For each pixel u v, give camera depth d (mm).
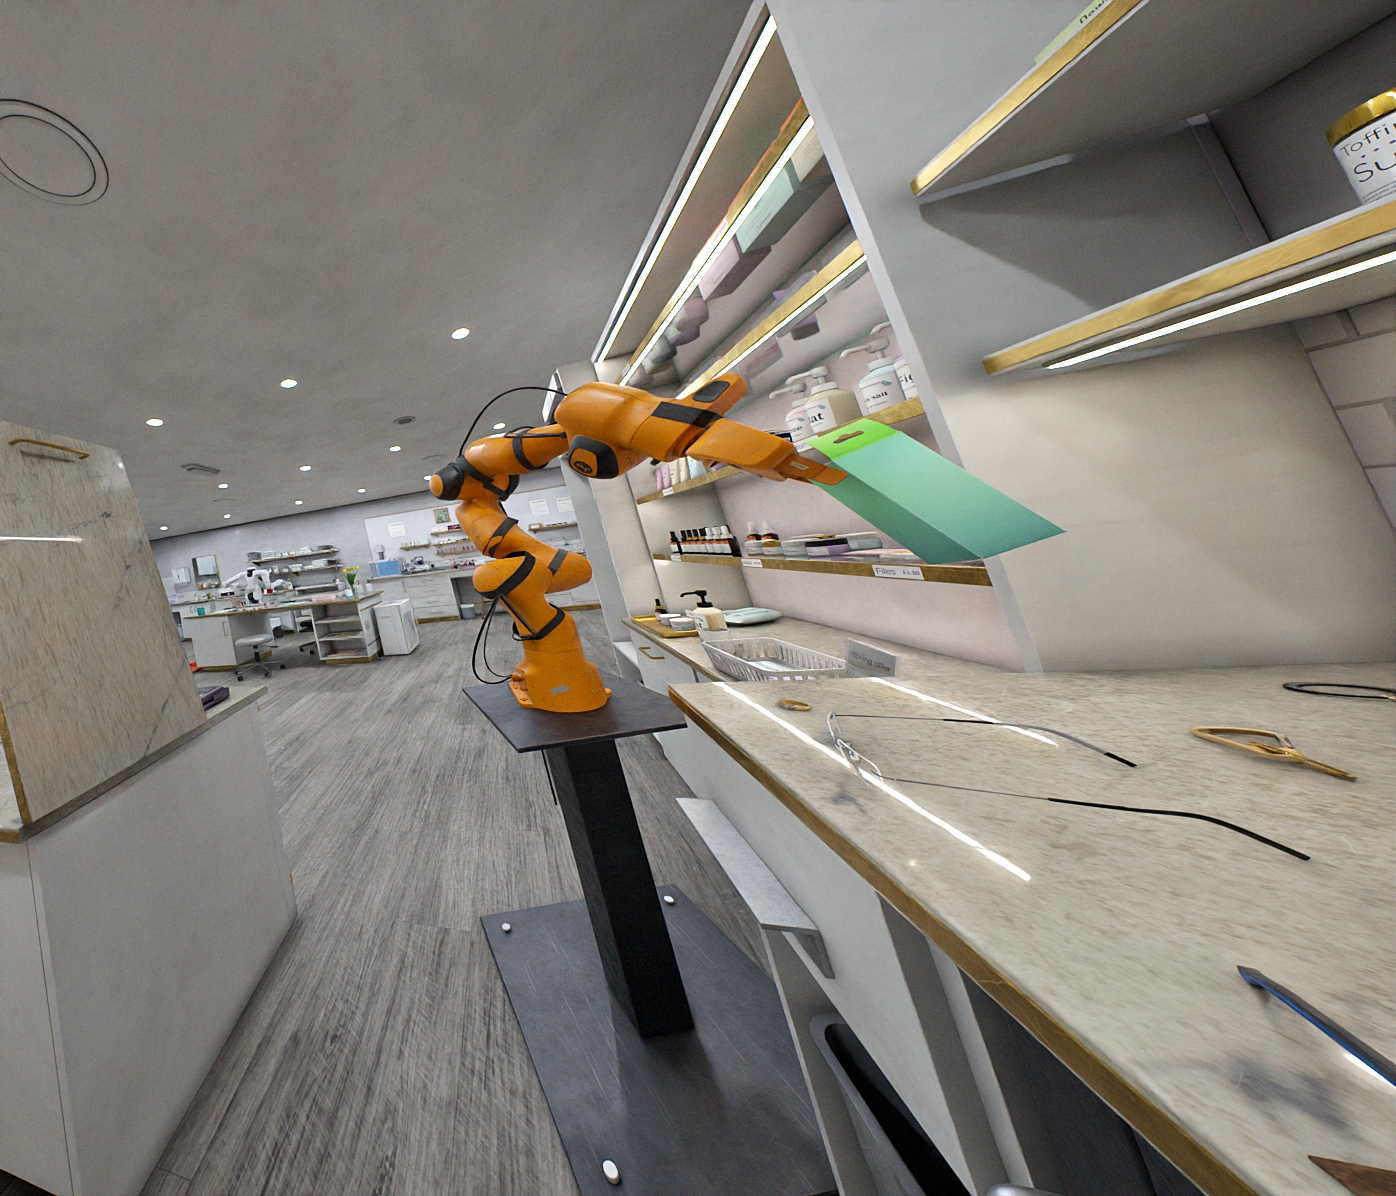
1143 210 426
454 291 1619
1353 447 381
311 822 1504
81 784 669
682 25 852
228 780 995
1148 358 422
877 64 495
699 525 1488
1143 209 426
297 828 1479
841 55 506
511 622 4956
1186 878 202
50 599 748
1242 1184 119
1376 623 375
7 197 1025
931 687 435
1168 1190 157
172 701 884
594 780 779
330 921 1070
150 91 847
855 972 295
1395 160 264
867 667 575
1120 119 396
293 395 2367
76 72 801
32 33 739
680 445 492
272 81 857
